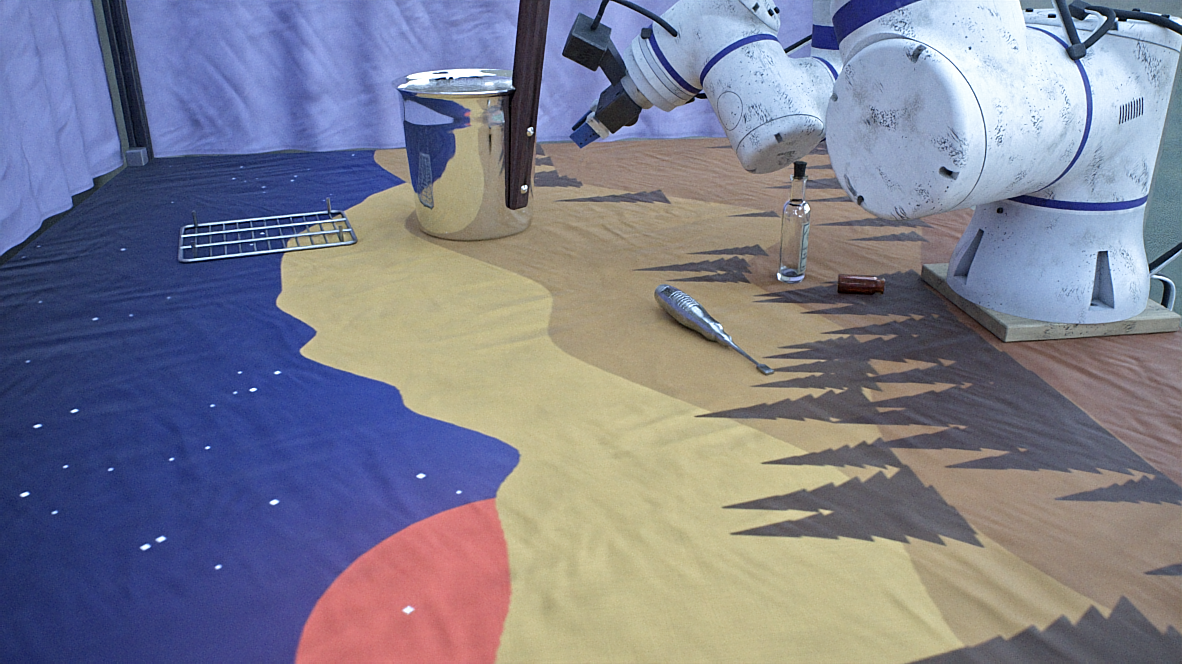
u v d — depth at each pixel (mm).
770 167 1116
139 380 902
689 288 1113
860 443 786
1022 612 595
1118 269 959
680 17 1120
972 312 1024
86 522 690
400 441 794
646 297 1088
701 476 742
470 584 624
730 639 575
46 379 905
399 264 1196
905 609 599
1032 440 789
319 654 565
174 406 853
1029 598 607
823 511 697
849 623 587
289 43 1709
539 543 664
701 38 1105
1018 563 640
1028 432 801
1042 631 579
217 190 1526
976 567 636
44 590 620
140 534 676
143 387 888
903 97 822
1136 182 938
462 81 1359
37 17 1401
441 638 577
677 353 949
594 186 1532
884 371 909
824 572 633
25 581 629
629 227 1331
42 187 1381
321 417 833
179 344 977
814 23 1138
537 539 669
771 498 713
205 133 1748
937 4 810
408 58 1748
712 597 611
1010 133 811
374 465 760
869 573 632
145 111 1700
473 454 774
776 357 939
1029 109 819
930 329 1000
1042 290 965
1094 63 871
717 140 1836
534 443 790
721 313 1043
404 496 719
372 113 1769
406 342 978
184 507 707
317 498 717
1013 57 816
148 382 898
